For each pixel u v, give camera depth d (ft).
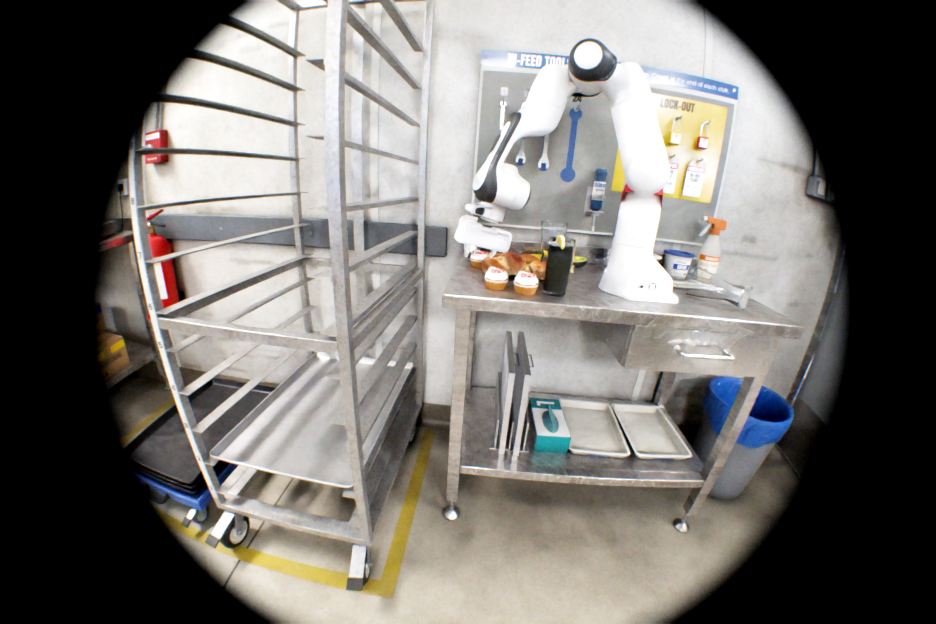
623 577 3.130
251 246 4.605
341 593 2.833
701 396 4.877
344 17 1.532
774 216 3.888
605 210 4.031
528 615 2.777
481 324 4.742
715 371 2.813
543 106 2.782
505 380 3.786
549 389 5.024
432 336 4.869
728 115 3.505
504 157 2.943
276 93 3.865
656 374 4.802
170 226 4.506
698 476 3.429
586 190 3.970
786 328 2.573
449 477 3.561
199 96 3.902
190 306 2.571
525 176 3.972
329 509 3.732
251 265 4.707
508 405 3.465
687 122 3.591
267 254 4.628
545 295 2.855
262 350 5.206
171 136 4.110
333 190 1.810
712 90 3.430
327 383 4.189
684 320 2.628
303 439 3.229
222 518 2.959
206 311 5.051
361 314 2.512
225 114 3.982
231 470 3.634
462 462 3.548
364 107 3.875
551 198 4.036
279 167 4.192
